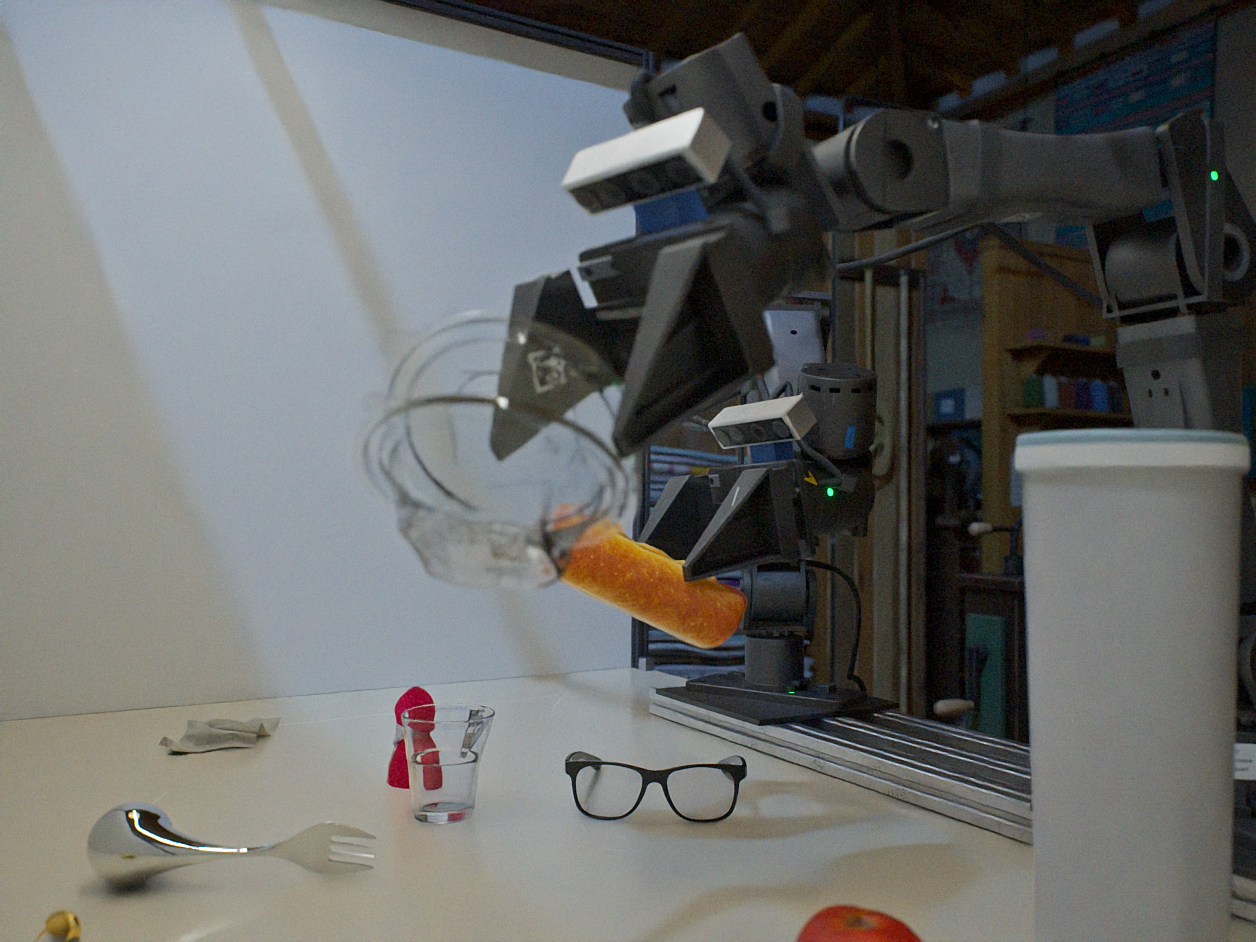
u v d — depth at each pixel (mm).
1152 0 6867
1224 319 678
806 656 3839
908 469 3923
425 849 740
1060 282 745
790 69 8278
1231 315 681
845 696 1089
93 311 1195
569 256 1511
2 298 1149
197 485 1247
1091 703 493
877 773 902
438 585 1399
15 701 1147
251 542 1277
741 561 738
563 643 1492
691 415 455
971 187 597
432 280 1404
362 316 1354
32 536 1159
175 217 1242
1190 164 649
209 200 1262
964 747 978
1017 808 770
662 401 451
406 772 892
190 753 1007
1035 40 7666
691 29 7688
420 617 1385
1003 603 2261
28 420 1159
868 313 3778
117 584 1201
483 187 1445
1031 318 5181
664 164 486
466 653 1417
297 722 1150
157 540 1224
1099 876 490
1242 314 5994
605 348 553
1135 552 483
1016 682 2227
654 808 844
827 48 8078
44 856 717
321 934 595
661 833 781
